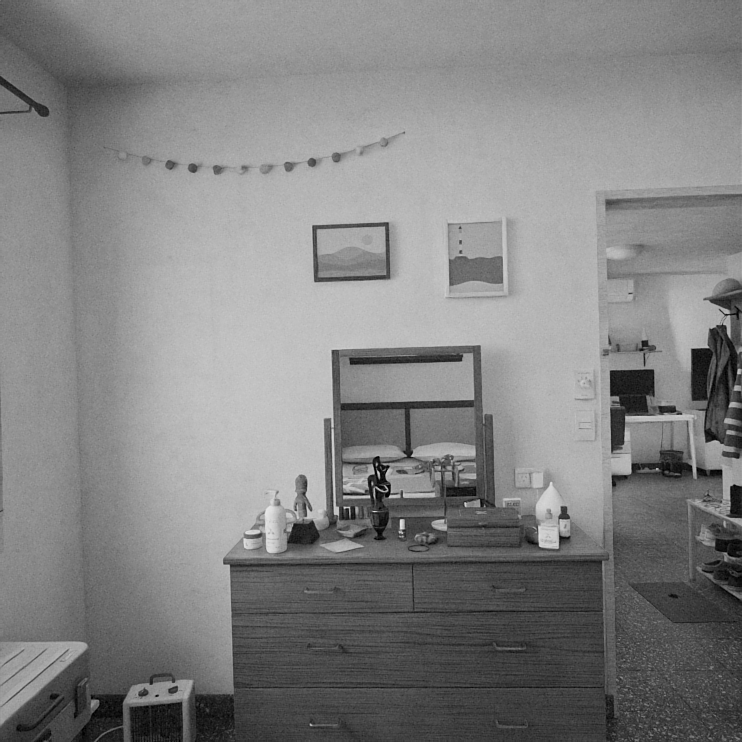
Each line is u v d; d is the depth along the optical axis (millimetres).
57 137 2265
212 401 2326
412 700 1827
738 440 3384
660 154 2224
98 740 2210
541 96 2243
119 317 2341
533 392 2261
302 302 2302
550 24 1997
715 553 4129
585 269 2244
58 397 2224
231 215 2311
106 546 2357
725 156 2212
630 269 4095
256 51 2113
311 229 2296
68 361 2298
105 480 2353
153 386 2338
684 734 2147
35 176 2119
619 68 2227
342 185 2287
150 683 2153
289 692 1847
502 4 1878
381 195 2280
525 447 2266
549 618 1802
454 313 2272
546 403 2259
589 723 1800
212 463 2330
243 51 2110
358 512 2303
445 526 2102
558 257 2249
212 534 2334
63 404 2255
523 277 2257
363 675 1834
